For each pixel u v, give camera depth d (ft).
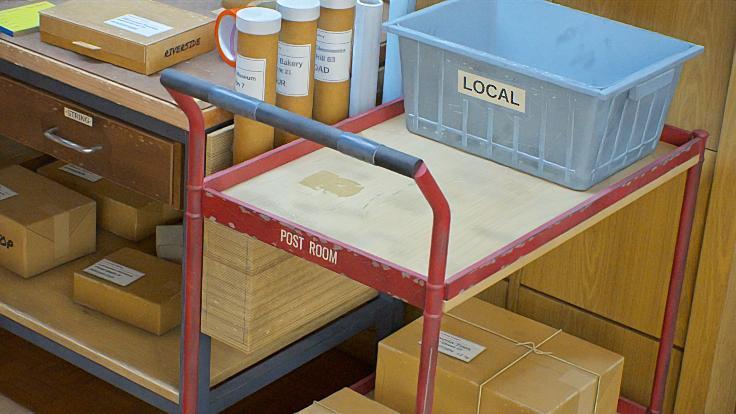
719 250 9.791
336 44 9.250
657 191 9.987
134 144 9.487
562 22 9.570
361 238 8.091
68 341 10.412
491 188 8.732
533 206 8.563
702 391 10.158
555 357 9.814
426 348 7.605
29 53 9.592
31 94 9.922
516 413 9.388
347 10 9.193
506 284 10.910
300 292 9.546
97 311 10.756
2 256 11.170
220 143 9.065
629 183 8.725
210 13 10.373
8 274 11.130
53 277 11.135
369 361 11.809
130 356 10.273
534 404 9.337
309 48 9.019
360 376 11.653
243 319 9.259
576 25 9.519
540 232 8.086
